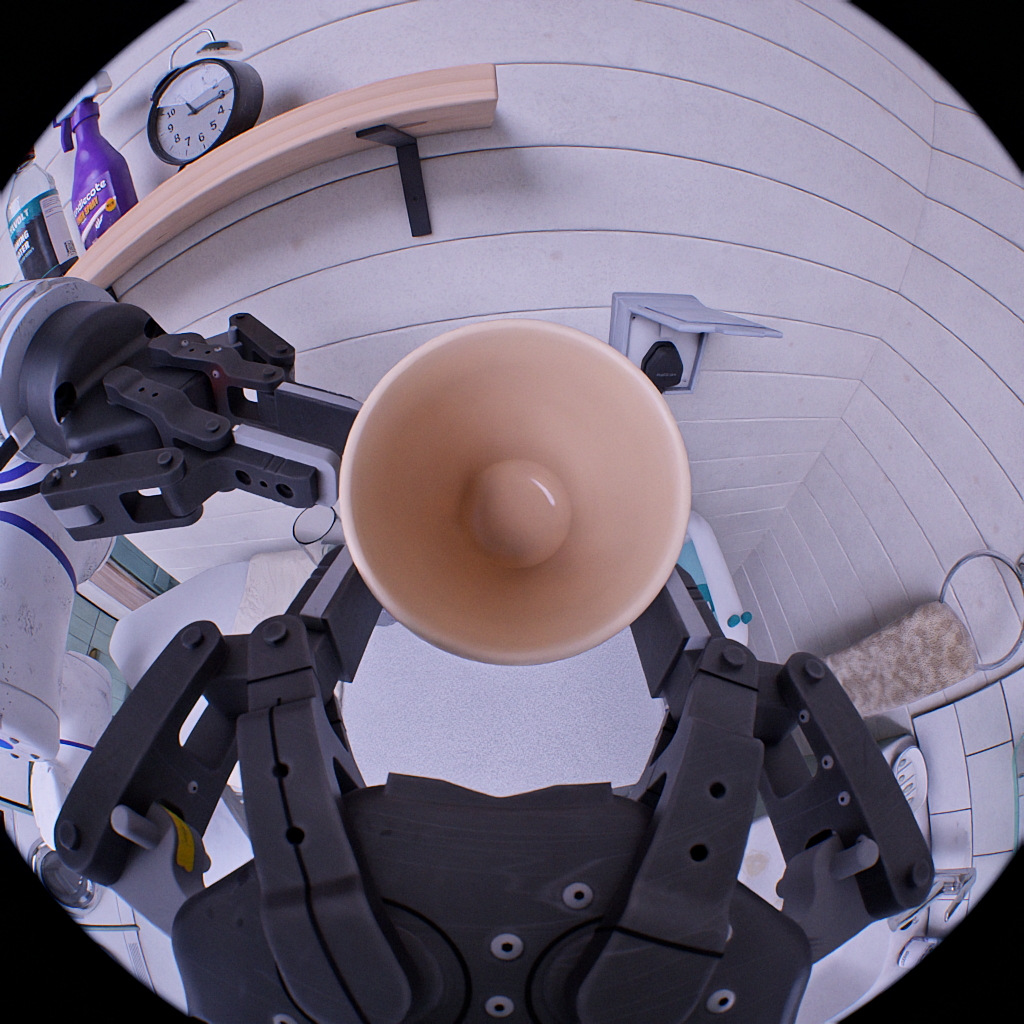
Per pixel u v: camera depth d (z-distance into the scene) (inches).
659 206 11.01
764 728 2.19
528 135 8.80
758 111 6.71
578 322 15.37
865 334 14.82
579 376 3.75
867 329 14.49
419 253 12.24
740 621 13.21
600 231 12.08
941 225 6.41
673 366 14.47
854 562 20.33
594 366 3.51
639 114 7.90
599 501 5.10
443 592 3.83
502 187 10.44
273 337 4.98
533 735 15.26
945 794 6.79
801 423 20.86
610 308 14.90
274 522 24.55
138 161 4.67
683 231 11.81
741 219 11.00
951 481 11.23
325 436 4.84
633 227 11.83
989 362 6.93
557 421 4.88
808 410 19.91
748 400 19.29
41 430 2.35
